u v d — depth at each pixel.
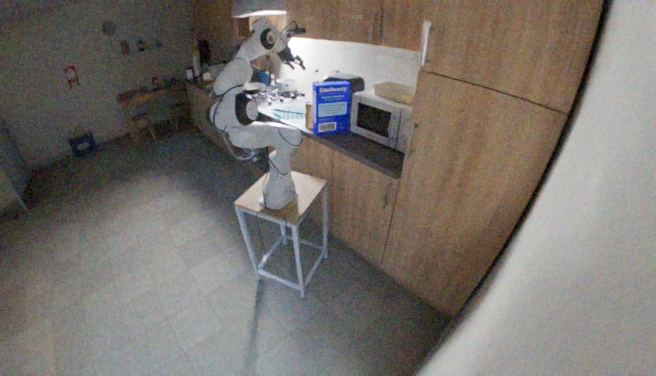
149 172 2.870
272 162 1.134
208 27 2.727
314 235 2.115
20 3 1.492
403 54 1.530
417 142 1.107
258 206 1.285
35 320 1.151
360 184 1.503
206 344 1.310
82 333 1.190
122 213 2.218
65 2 2.175
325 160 1.651
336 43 1.874
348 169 1.525
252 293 1.638
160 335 1.307
